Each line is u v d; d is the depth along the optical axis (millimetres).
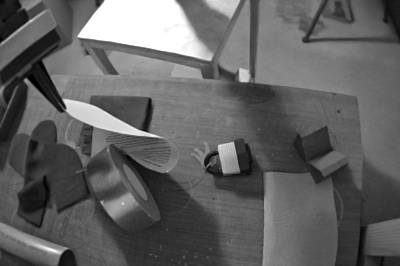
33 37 235
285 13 1718
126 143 515
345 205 425
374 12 1660
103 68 813
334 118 490
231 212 451
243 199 457
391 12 1591
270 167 472
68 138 553
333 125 485
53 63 1847
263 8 1758
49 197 504
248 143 495
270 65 1558
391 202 1150
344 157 409
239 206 454
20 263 451
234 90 541
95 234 464
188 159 498
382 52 1506
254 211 447
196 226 450
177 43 600
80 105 465
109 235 460
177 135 519
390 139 1279
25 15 263
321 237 410
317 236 412
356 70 1475
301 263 398
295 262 401
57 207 489
